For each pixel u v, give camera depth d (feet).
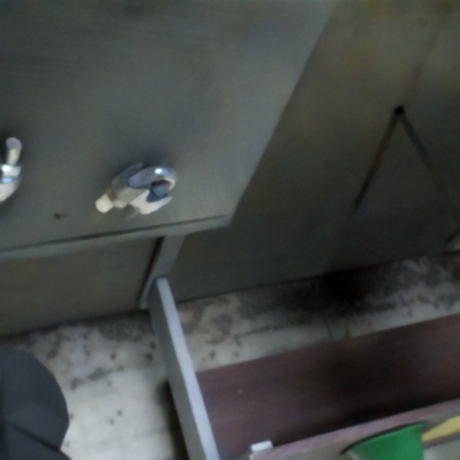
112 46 1.027
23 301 7.449
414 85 5.983
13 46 0.971
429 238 9.425
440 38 5.497
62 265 6.988
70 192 1.334
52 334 8.214
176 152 1.321
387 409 7.978
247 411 7.593
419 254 9.880
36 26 0.952
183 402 7.242
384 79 5.770
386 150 6.866
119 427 7.893
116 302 8.208
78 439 7.732
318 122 6.052
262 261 8.417
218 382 7.671
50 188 1.303
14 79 1.027
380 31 5.198
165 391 8.205
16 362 0.251
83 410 7.890
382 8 4.975
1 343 8.029
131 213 1.384
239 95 1.222
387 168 7.217
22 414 0.238
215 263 8.058
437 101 6.330
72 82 1.069
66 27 0.969
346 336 9.091
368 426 5.560
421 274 9.814
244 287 9.002
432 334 8.576
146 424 7.977
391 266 9.762
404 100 6.149
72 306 7.938
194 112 1.227
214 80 1.166
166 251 7.084
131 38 1.024
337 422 7.769
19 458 0.225
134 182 1.297
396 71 5.719
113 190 1.300
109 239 1.545
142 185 1.303
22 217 1.362
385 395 8.053
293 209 7.414
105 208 1.338
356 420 7.831
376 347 8.316
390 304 9.469
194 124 1.259
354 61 5.430
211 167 1.405
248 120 1.298
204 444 6.858
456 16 5.309
